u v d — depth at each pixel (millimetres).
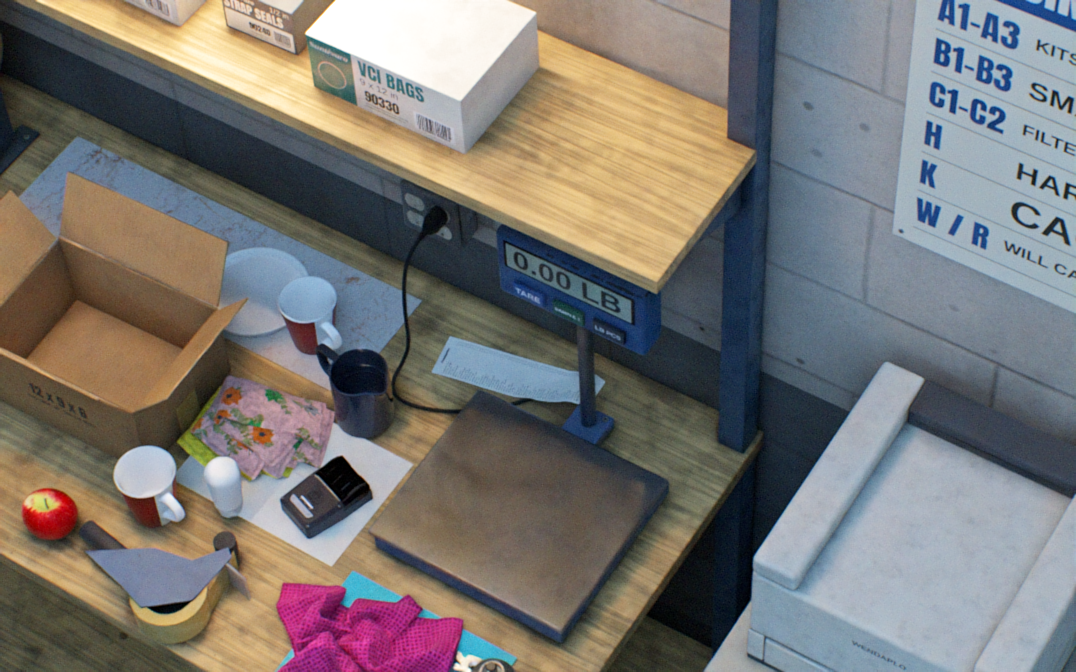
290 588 3599
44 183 4103
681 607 4267
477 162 3195
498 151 3205
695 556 4117
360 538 3650
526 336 3864
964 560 3221
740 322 3474
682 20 3171
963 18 2878
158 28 3370
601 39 3291
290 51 3326
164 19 3380
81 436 3765
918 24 2927
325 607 3517
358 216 3951
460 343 3861
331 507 3642
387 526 3595
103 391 3830
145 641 3580
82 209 3788
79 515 3696
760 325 3517
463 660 3498
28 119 4195
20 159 4140
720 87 3224
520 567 3543
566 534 3573
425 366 3837
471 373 3824
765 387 3653
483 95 3177
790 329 3516
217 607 3588
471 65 3162
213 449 3708
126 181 4097
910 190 3149
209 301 3729
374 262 3968
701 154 3186
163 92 4017
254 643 3548
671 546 3617
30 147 4155
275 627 3563
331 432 3768
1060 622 3130
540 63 3297
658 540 3624
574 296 3434
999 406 3370
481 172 3184
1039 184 3005
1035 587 3150
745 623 3428
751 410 3653
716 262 3501
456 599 3578
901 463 3318
